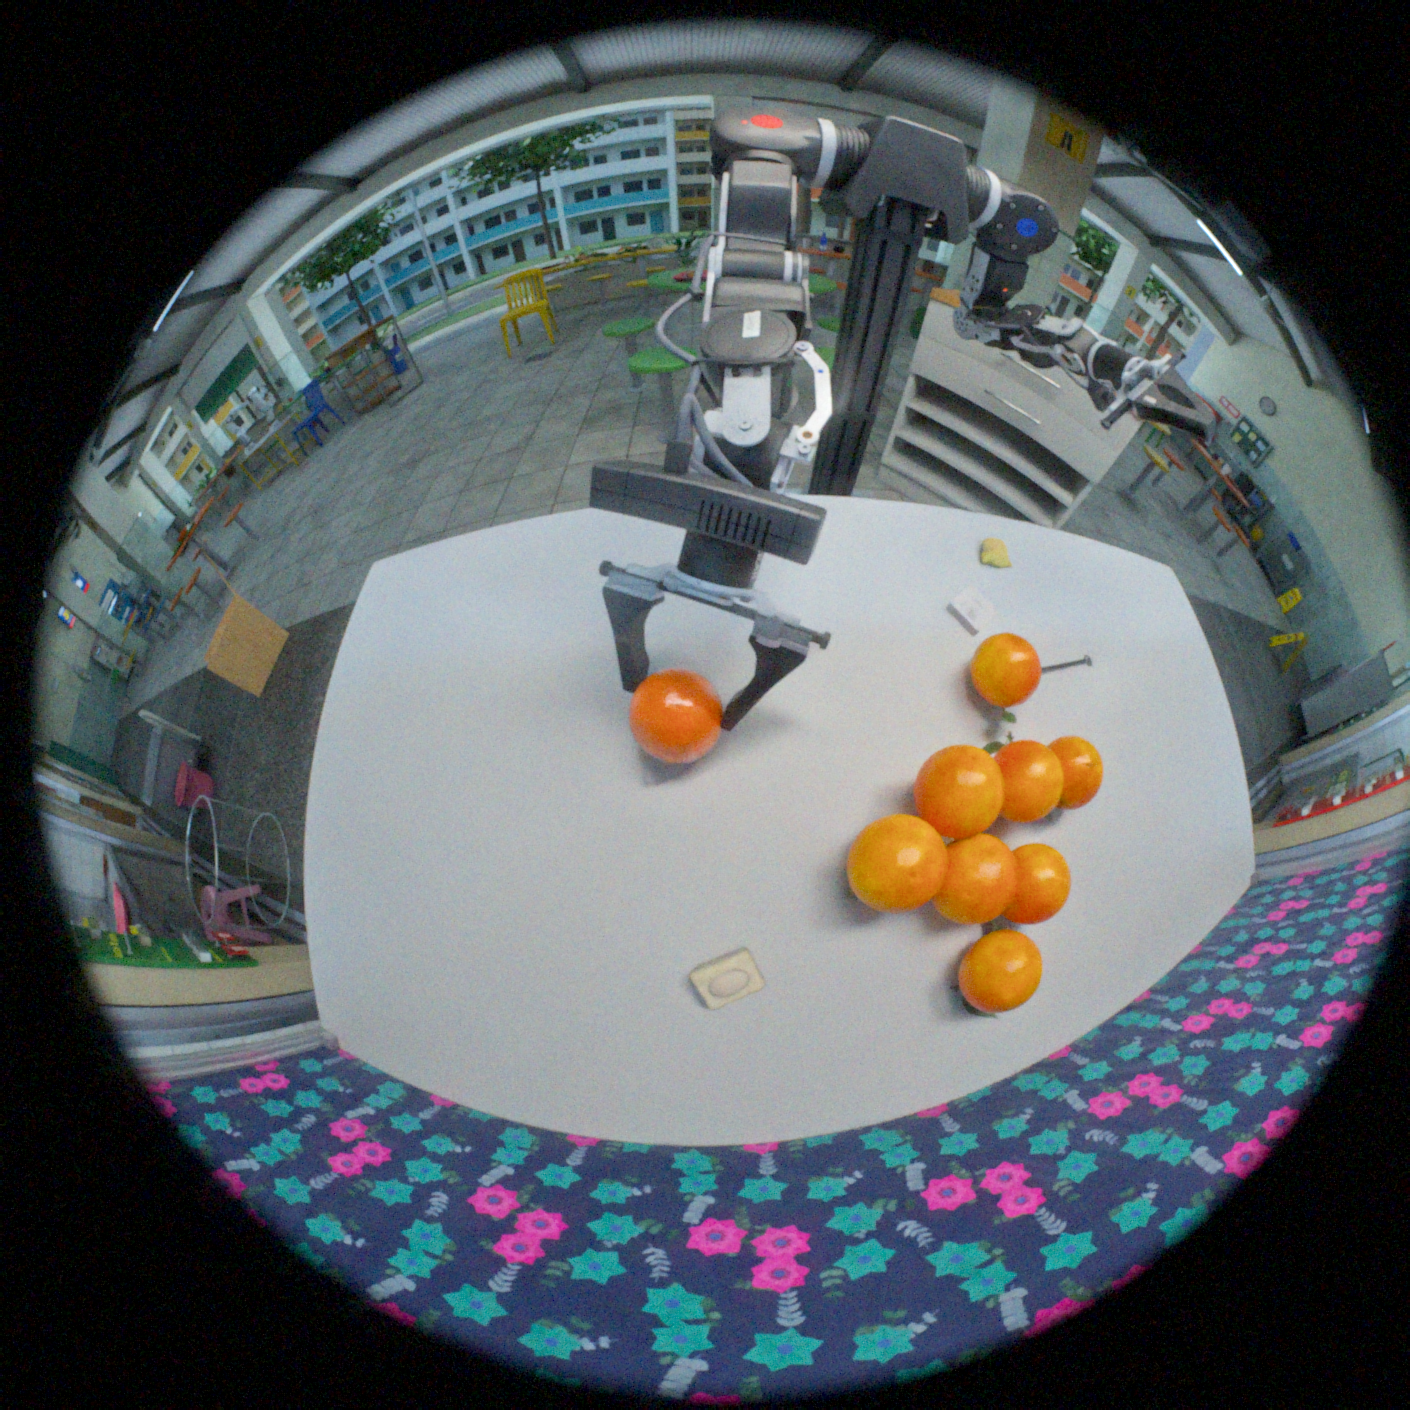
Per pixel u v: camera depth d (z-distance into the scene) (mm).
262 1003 256
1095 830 315
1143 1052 138
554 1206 107
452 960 271
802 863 315
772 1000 274
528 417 1770
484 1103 213
